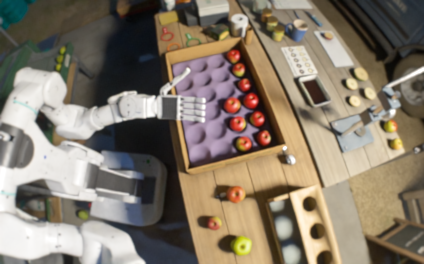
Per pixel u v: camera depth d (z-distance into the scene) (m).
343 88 0.942
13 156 0.357
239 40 0.953
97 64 2.222
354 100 0.883
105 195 1.199
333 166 0.802
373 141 0.818
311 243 0.589
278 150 0.786
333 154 0.821
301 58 1.016
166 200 1.626
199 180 0.810
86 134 0.729
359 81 0.958
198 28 1.127
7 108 0.360
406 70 1.598
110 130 1.880
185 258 1.449
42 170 0.474
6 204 0.322
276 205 0.749
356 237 1.414
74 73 1.777
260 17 1.151
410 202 1.325
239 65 0.925
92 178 0.775
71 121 0.698
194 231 0.738
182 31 1.124
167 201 1.623
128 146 1.812
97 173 0.814
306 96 0.919
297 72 0.982
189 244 1.491
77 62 1.833
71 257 1.222
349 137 0.831
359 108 0.897
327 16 2.411
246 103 0.858
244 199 0.775
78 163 0.713
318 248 0.581
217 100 0.901
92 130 0.730
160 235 1.521
